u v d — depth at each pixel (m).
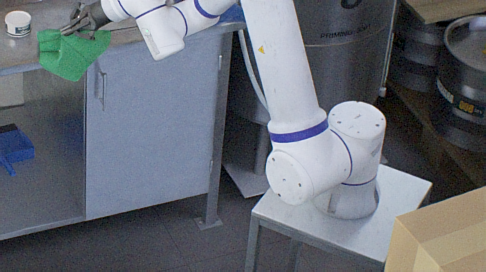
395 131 5.119
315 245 3.554
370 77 4.548
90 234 4.613
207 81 4.230
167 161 4.372
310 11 4.266
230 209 4.733
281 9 3.304
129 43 3.995
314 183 3.376
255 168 4.777
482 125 4.717
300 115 3.364
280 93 3.356
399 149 5.028
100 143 4.221
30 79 4.750
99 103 4.123
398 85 5.123
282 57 3.327
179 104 4.244
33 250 4.541
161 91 4.185
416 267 1.703
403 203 3.645
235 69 4.521
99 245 4.569
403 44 5.028
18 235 4.370
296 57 3.337
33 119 4.826
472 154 4.781
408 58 5.034
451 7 4.878
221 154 4.472
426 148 4.966
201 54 4.155
